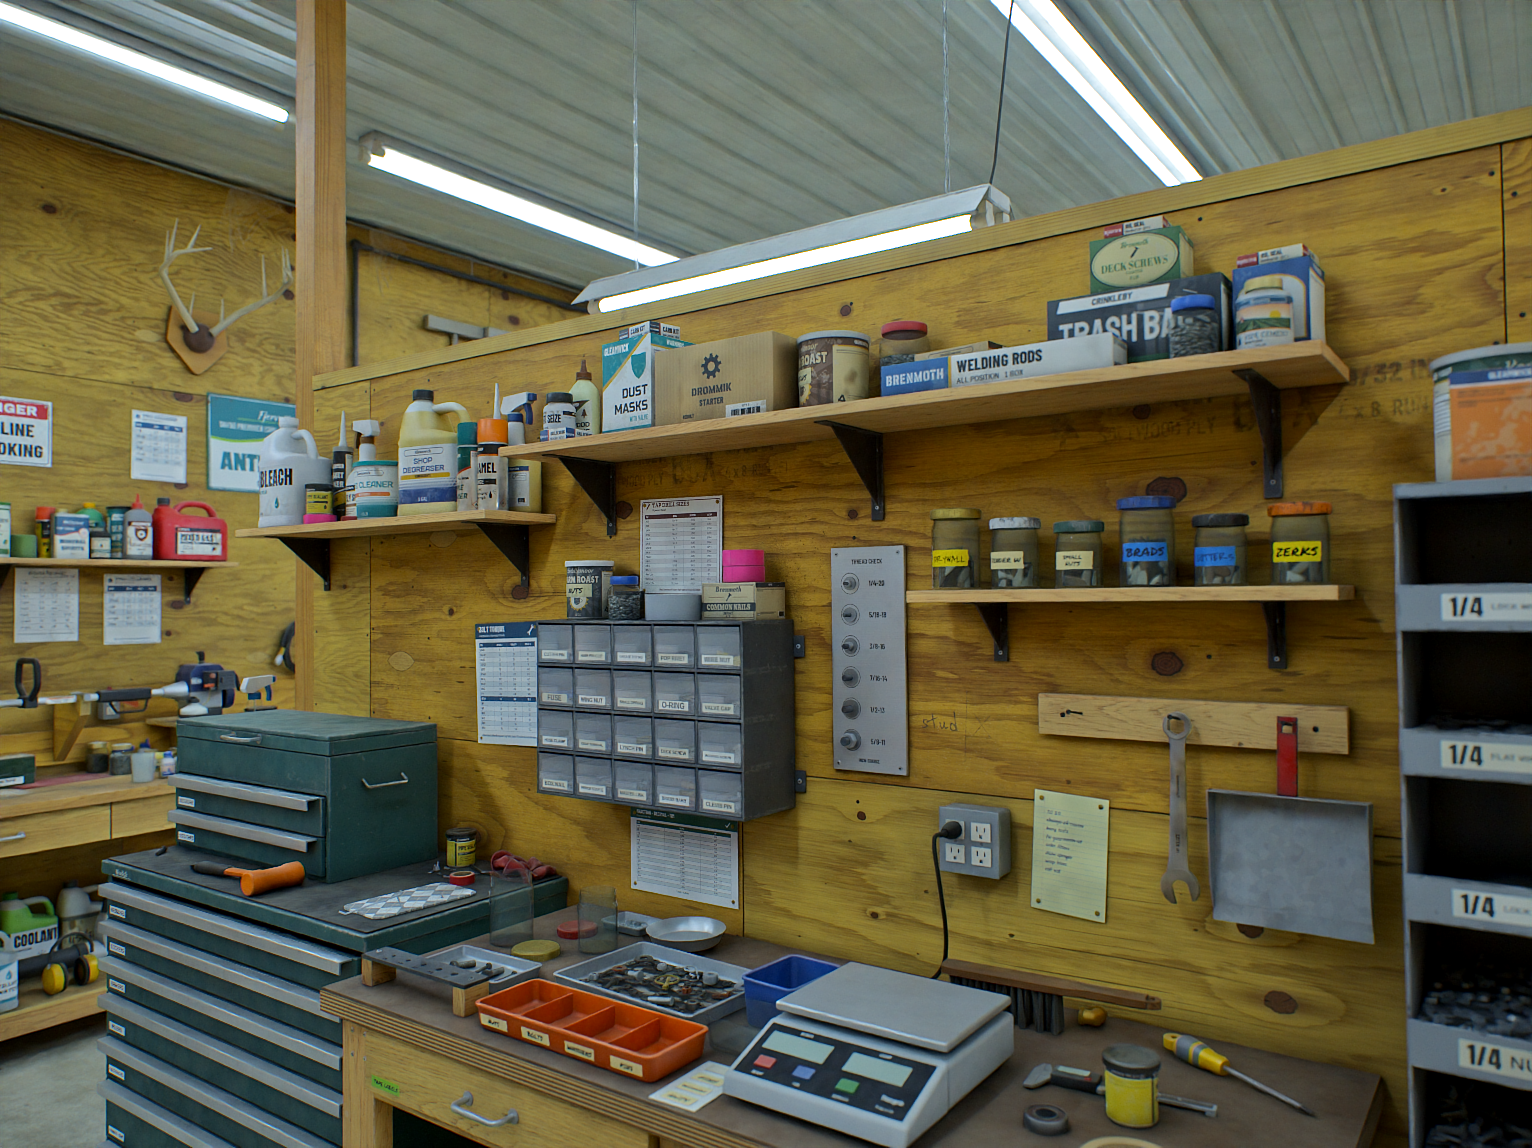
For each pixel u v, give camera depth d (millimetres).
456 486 2433
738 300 2127
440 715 2645
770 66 3798
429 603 2677
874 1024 1421
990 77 3867
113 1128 2525
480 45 3635
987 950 1806
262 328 4903
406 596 2731
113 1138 2525
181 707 4410
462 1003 1705
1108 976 1689
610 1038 1607
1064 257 1749
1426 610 1187
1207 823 1607
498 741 2515
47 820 3658
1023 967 1769
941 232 2431
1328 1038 1510
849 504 1977
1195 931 1615
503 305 6041
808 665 2023
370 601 2820
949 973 1700
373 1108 1802
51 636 4181
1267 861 1512
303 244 3028
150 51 3588
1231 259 1601
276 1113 2131
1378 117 4256
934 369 1652
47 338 4198
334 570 2914
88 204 4328
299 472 2766
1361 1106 1380
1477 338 1422
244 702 4795
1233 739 1568
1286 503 1451
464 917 2149
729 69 3778
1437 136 1448
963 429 1848
